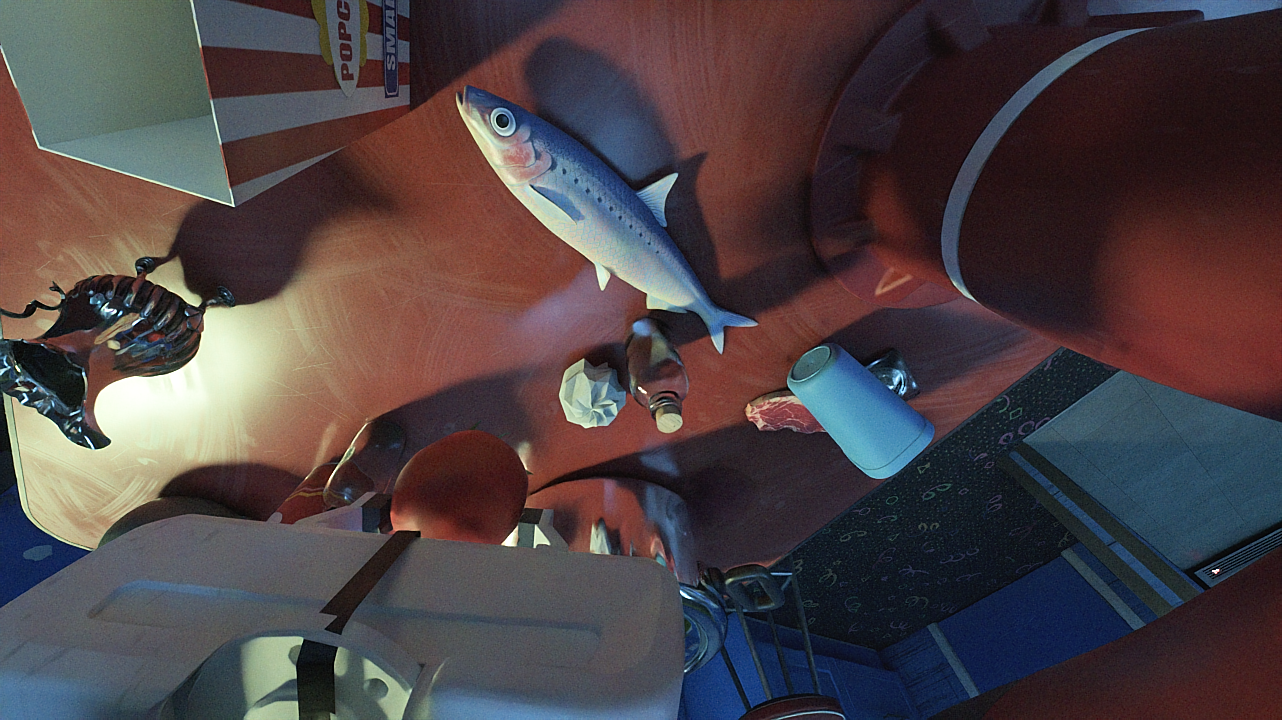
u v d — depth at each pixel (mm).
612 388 317
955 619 2423
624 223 252
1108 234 141
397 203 259
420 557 148
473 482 184
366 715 100
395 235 269
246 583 126
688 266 287
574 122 243
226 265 269
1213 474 1890
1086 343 170
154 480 366
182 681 94
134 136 125
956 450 1600
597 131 247
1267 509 2152
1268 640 60
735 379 362
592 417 324
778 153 263
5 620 101
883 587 2174
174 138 130
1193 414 1621
